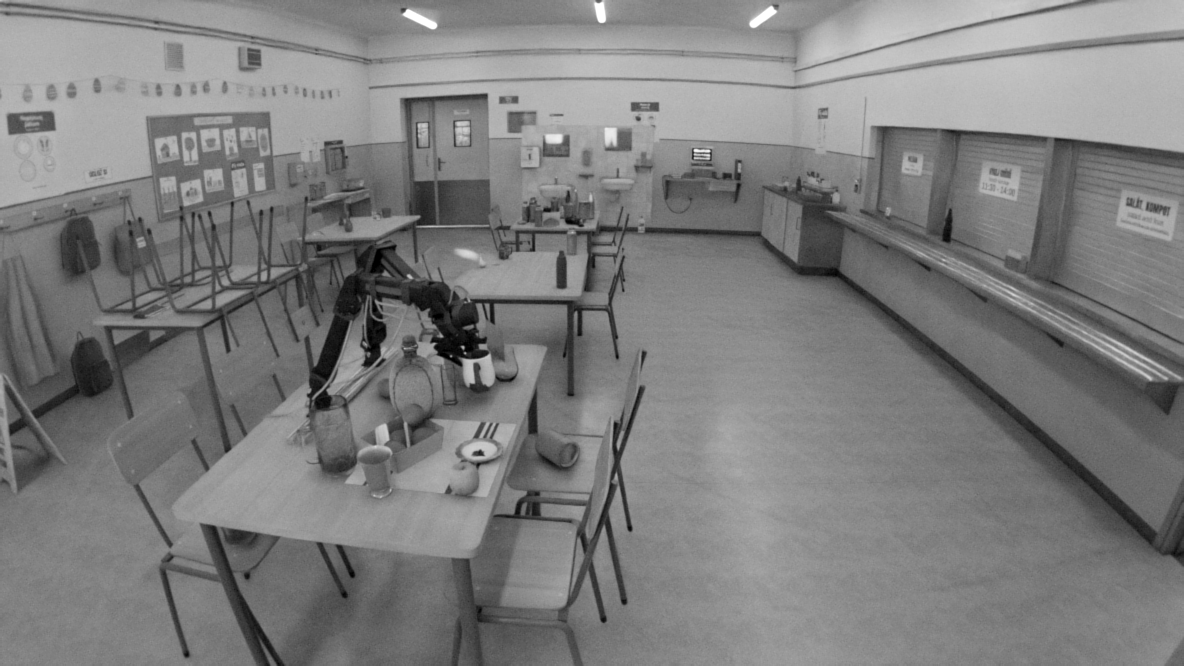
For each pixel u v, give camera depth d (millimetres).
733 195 8784
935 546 2225
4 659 1433
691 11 6869
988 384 3588
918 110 4491
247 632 1435
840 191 6498
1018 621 1769
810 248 6505
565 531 1717
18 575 1825
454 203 9433
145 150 4063
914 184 4976
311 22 6499
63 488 2443
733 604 2011
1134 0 1982
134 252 3901
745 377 3917
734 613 1968
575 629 1915
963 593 1948
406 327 4842
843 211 6326
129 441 1460
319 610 1930
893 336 4704
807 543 2312
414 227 5938
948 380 3840
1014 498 2488
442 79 8406
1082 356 2643
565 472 2019
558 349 4386
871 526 2390
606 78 8274
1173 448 1957
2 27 2488
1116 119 2267
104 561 2007
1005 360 3396
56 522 2187
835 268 6590
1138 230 2339
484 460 1487
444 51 8252
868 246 5736
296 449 1540
